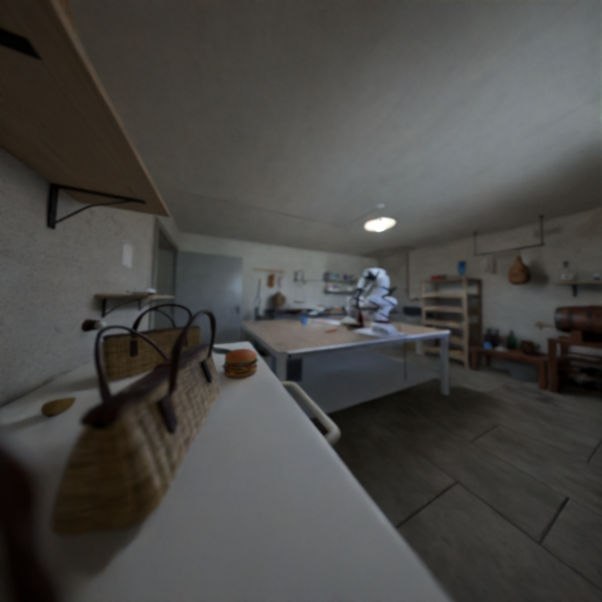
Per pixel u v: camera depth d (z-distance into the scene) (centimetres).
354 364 195.6
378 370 180.0
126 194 63.4
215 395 39.9
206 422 34.9
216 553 17.1
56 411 35.6
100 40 65.7
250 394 45.3
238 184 148.5
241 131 101.0
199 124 97.3
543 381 179.8
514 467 96.1
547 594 54.4
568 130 98.0
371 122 94.9
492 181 140.7
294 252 333.7
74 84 30.5
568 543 65.9
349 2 56.6
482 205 176.3
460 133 100.5
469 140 104.9
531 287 215.0
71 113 35.4
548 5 56.7
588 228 183.5
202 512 20.3
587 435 119.4
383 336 132.3
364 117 92.4
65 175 53.8
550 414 141.0
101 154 45.6
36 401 41.1
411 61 70.4
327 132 101.0
